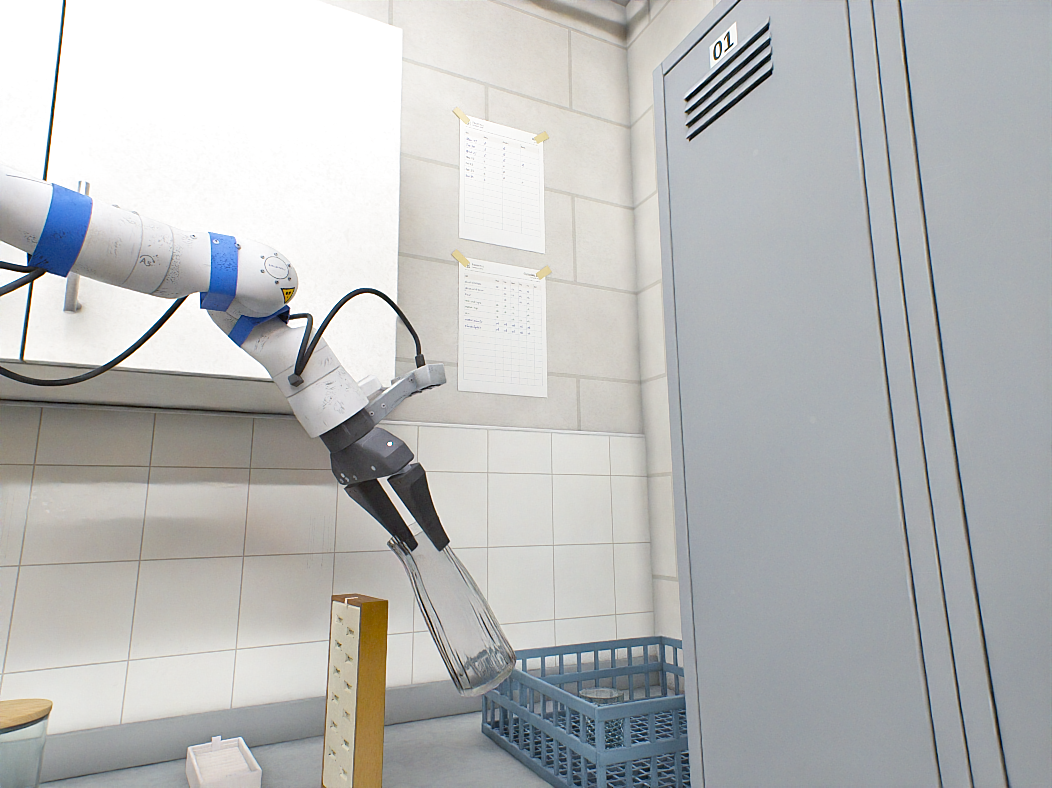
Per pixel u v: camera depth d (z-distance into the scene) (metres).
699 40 0.744
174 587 1.080
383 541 1.237
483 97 1.521
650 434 1.526
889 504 0.495
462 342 1.386
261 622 1.126
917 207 0.493
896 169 0.510
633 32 1.723
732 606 0.631
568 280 1.535
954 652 0.447
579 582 1.402
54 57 0.877
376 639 0.857
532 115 1.573
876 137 0.528
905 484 0.485
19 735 0.970
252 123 0.973
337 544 1.200
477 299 1.420
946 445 0.460
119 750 1.005
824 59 0.581
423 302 1.365
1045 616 0.402
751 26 0.667
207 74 0.958
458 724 1.172
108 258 0.580
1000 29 0.452
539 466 1.409
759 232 0.634
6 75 0.850
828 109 0.573
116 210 0.590
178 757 1.034
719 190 0.691
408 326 0.798
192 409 1.143
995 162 0.447
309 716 1.121
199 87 0.949
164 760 1.026
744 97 0.668
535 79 1.596
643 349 1.575
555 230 1.544
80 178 0.864
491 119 1.520
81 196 0.575
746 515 0.623
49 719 0.986
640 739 1.064
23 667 0.984
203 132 0.940
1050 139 0.419
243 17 0.996
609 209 1.627
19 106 0.849
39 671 0.991
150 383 0.932
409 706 1.194
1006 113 0.443
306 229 0.980
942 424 0.464
